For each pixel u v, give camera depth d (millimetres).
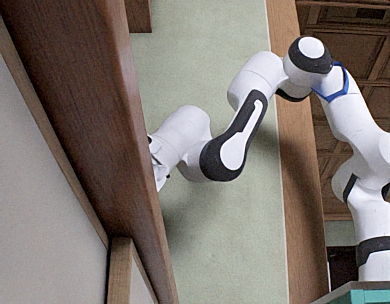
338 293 848
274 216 1420
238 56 1723
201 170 1054
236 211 1429
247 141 1072
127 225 420
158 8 1849
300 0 2024
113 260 426
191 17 1822
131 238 438
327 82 1229
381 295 803
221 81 1667
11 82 209
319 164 5208
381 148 1063
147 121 1589
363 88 3936
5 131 203
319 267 1338
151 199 380
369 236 1041
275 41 1758
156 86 1659
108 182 342
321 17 3264
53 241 273
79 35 209
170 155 1050
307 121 1583
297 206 1434
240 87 1174
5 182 203
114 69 231
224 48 1742
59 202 287
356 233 1087
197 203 1443
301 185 1468
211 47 1745
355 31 3329
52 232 272
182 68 1697
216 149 1021
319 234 1388
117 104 256
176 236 1392
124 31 238
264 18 1818
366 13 3194
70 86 242
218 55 1726
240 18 1818
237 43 1754
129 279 420
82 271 341
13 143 213
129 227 424
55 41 212
